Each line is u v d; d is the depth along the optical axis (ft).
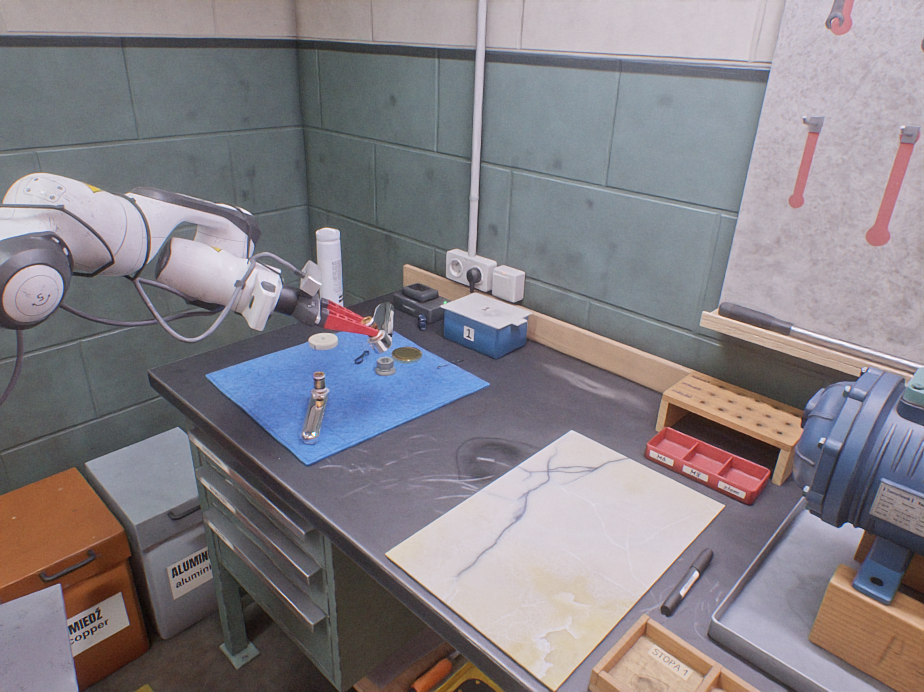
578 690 2.426
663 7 3.794
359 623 4.068
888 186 3.228
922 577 2.868
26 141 4.983
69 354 5.714
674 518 3.284
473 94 4.972
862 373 2.655
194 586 5.843
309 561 3.861
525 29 4.485
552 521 3.236
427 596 2.806
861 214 3.346
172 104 5.666
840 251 3.464
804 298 3.662
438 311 5.415
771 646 2.617
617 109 4.181
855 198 3.344
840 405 2.533
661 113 3.987
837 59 3.223
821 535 3.216
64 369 5.724
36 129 5.005
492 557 3.002
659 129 4.025
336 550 3.682
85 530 5.124
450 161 5.345
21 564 4.787
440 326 5.364
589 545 3.092
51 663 3.082
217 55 5.808
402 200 5.905
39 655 3.119
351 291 6.906
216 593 5.471
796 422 3.681
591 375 4.673
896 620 2.369
